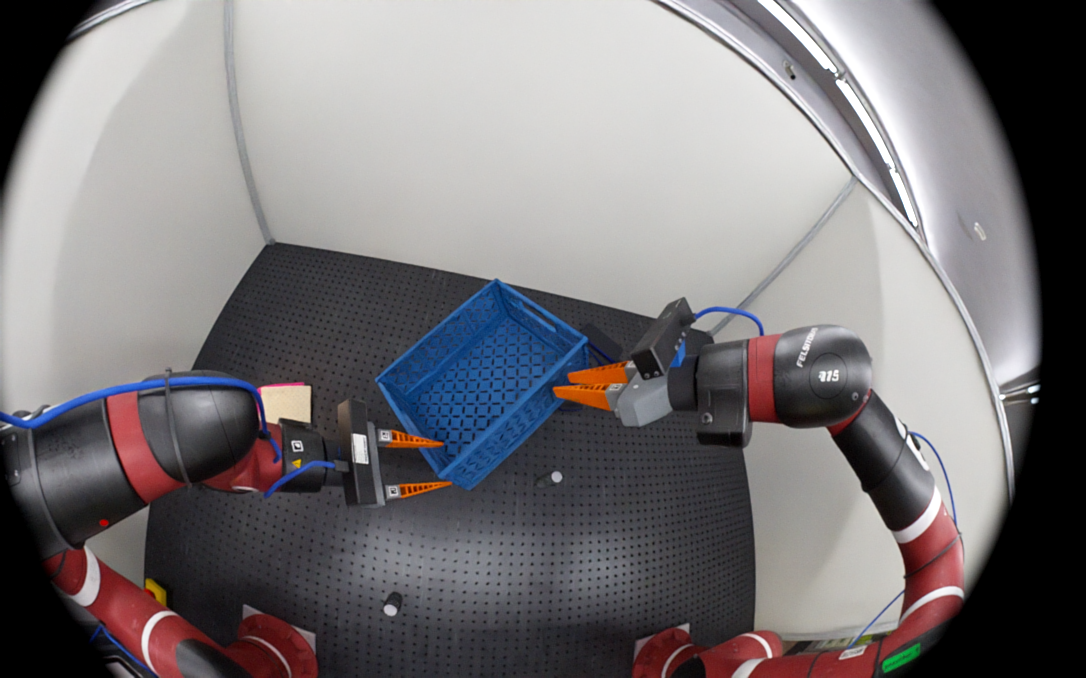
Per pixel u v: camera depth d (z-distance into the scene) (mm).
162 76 176
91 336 185
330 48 420
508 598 510
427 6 378
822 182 550
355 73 486
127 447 67
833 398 148
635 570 593
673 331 276
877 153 1125
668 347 261
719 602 537
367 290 886
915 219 1093
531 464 718
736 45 347
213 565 320
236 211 659
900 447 126
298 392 632
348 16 365
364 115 578
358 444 298
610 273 980
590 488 712
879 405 169
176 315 481
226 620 246
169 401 107
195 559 300
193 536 333
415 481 625
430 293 942
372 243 918
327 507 527
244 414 166
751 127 509
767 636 221
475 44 458
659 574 591
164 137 277
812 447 597
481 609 482
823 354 160
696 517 708
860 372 133
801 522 530
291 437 272
